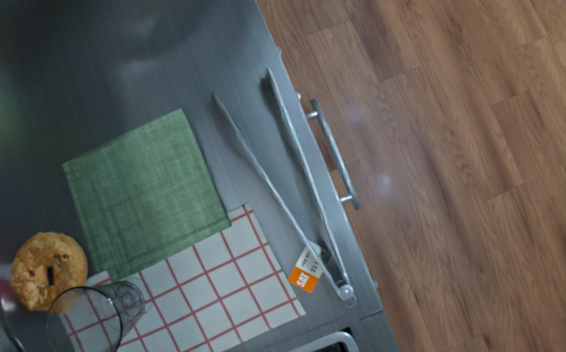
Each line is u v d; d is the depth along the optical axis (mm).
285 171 435
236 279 420
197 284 420
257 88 444
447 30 1366
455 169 1314
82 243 428
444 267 1280
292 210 430
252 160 436
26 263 397
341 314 418
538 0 1378
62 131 441
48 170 437
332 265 424
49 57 451
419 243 1289
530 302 1264
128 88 446
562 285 1269
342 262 402
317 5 1378
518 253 1282
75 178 433
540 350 1247
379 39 1363
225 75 446
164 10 455
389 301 1271
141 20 454
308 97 1343
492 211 1298
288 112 441
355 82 1347
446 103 1338
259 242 423
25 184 435
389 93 1342
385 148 1323
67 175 432
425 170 1314
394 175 1313
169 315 416
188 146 432
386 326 416
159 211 427
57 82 448
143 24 454
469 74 1348
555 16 1371
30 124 443
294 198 431
